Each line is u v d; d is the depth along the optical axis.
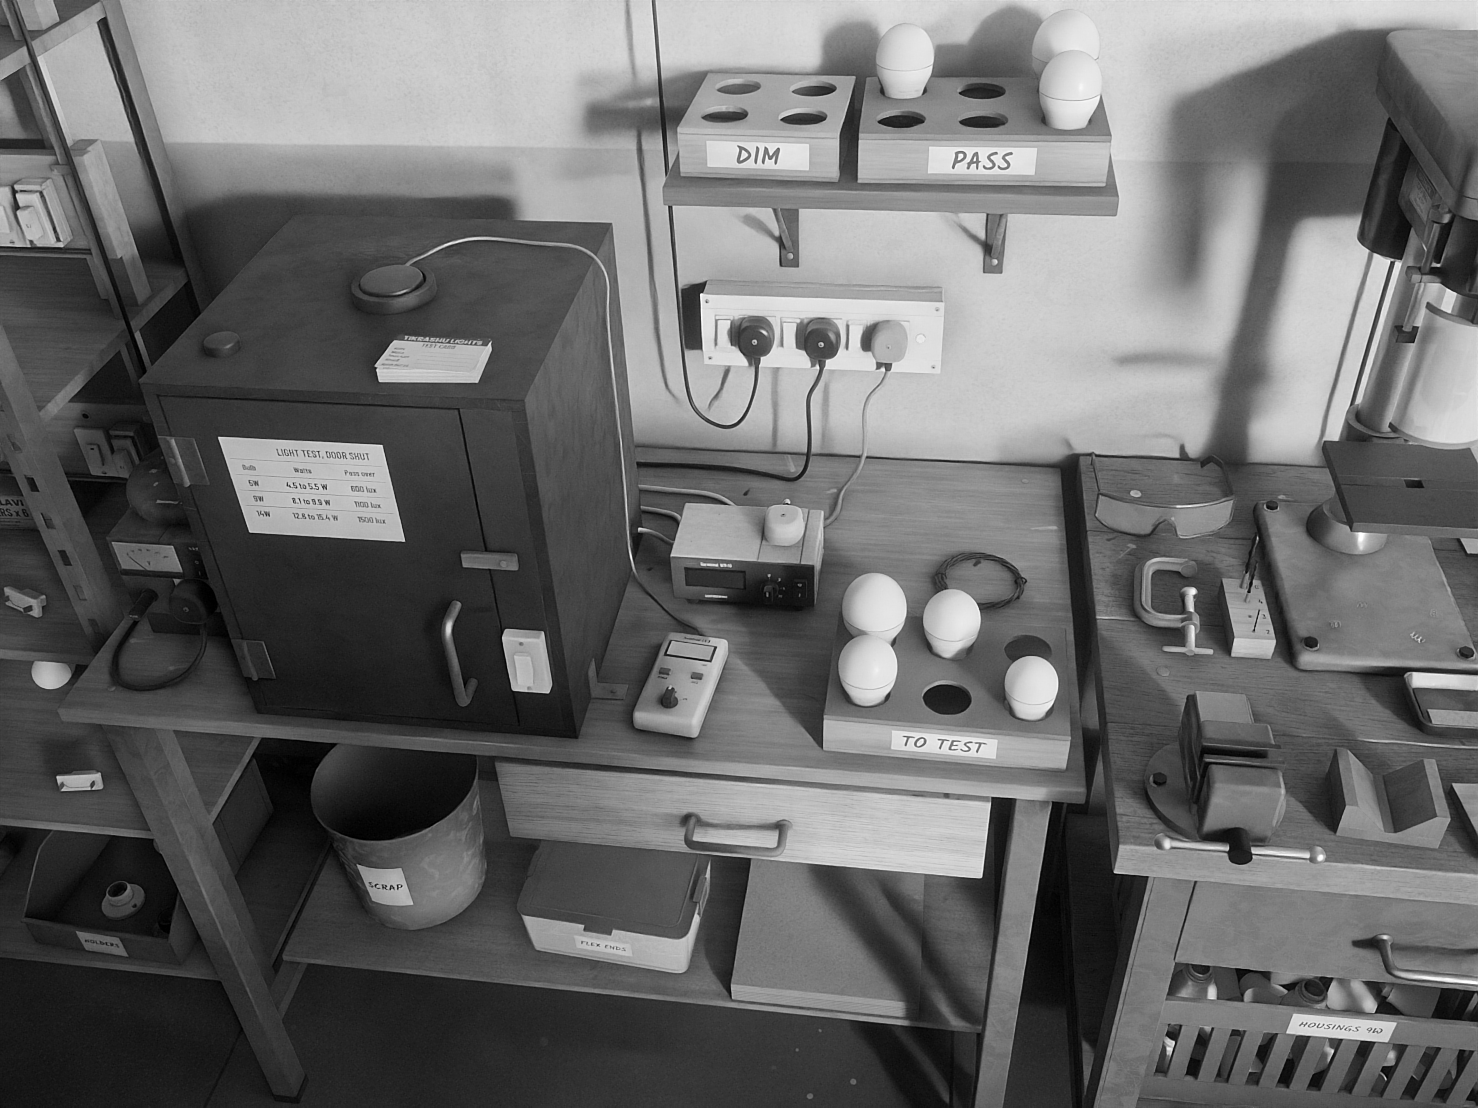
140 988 2.074
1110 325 1.574
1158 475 1.637
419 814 2.051
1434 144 1.143
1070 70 1.228
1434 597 1.410
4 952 2.018
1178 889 1.267
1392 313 1.329
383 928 1.928
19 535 1.767
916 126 1.278
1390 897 1.230
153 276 1.640
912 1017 1.784
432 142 1.551
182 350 1.190
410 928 1.919
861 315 1.563
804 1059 1.939
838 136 1.278
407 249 1.336
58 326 1.547
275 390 1.135
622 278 1.626
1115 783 1.254
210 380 1.147
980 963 1.846
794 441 1.737
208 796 1.818
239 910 1.879
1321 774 1.254
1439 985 1.296
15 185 1.454
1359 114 1.388
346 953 1.897
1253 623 1.382
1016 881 1.396
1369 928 1.260
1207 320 1.553
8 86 1.583
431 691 1.338
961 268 1.556
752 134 1.289
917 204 1.284
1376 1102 1.596
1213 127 1.417
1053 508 1.625
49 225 1.474
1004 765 1.301
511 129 1.528
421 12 1.460
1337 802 1.200
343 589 1.268
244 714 1.397
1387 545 1.480
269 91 1.541
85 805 1.813
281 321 1.226
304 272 1.304
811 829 1.388
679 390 1.713
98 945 1.988
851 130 1.397
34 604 1.622
